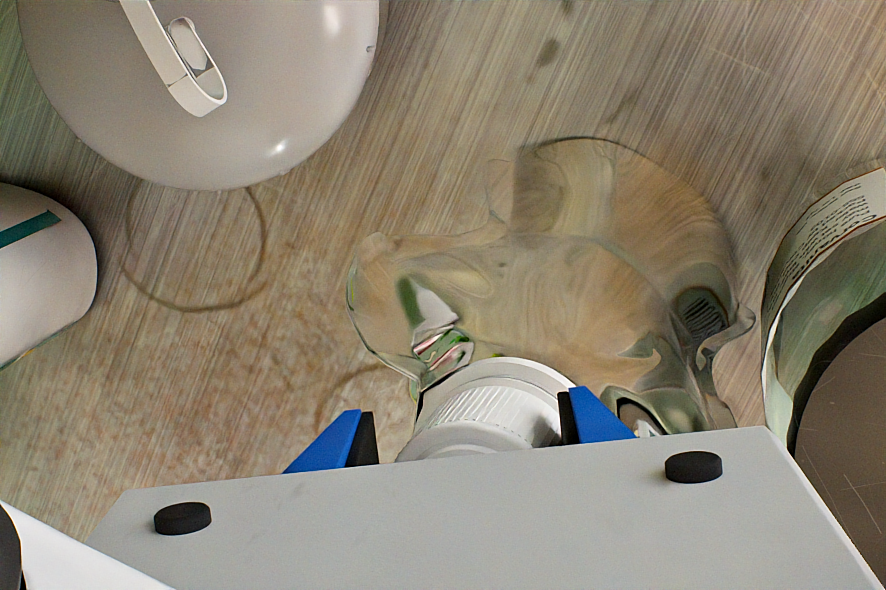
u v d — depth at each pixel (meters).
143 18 0.389
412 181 0.487
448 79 0.477
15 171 0.514
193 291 0.513
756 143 0.463
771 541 0.135
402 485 0.164
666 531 0.140
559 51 0.467
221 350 0.516
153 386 0.525
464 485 0.161
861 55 0.450
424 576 0.136
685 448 0.166
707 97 0.462
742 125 0.462
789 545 0.133
